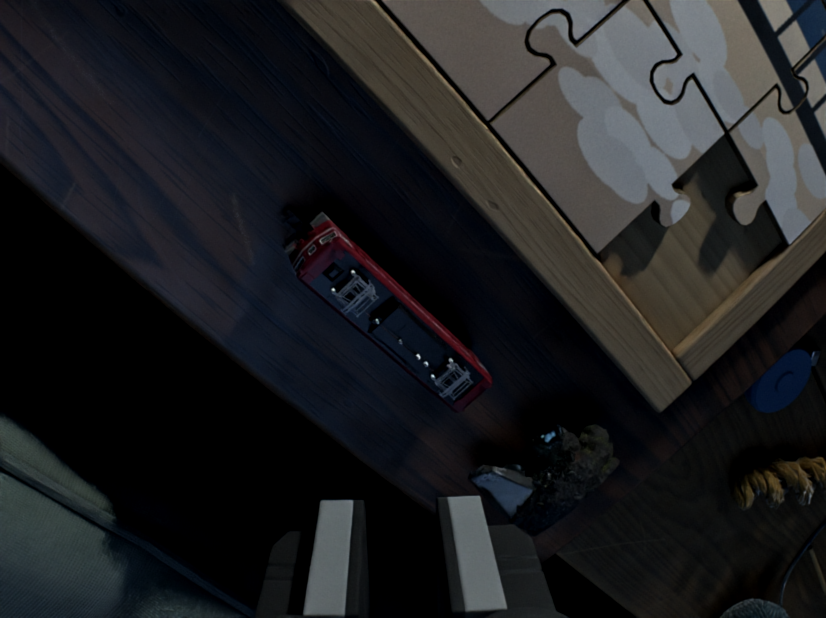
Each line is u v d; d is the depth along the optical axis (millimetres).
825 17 299
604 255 328
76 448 337
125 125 250
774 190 333
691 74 296
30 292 430
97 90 241
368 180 286
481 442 362
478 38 262
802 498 571
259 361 307
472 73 268
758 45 296
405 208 296
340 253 269
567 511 347
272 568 118
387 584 540
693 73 293
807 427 579
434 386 308
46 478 312
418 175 291
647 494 549
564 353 352
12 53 226
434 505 372
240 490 460
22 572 306
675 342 365
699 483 564
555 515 349
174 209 269
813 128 324
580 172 299
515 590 111
